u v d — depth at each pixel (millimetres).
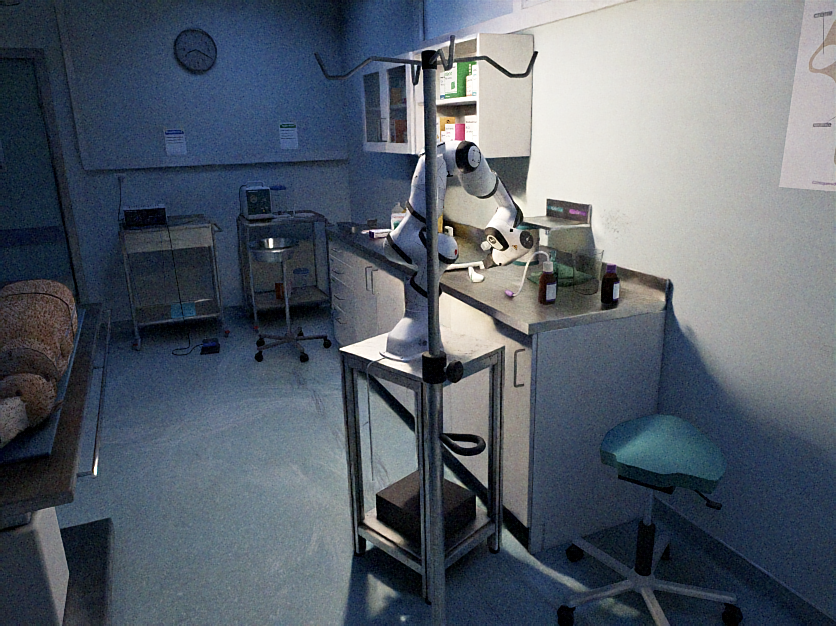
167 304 4983
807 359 1794
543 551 2305
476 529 2199
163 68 4627
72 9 4310
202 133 4848
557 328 2069
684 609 2015
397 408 3511
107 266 4809
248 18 4777
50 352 1497
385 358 1985
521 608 2036
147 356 4426
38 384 1326
